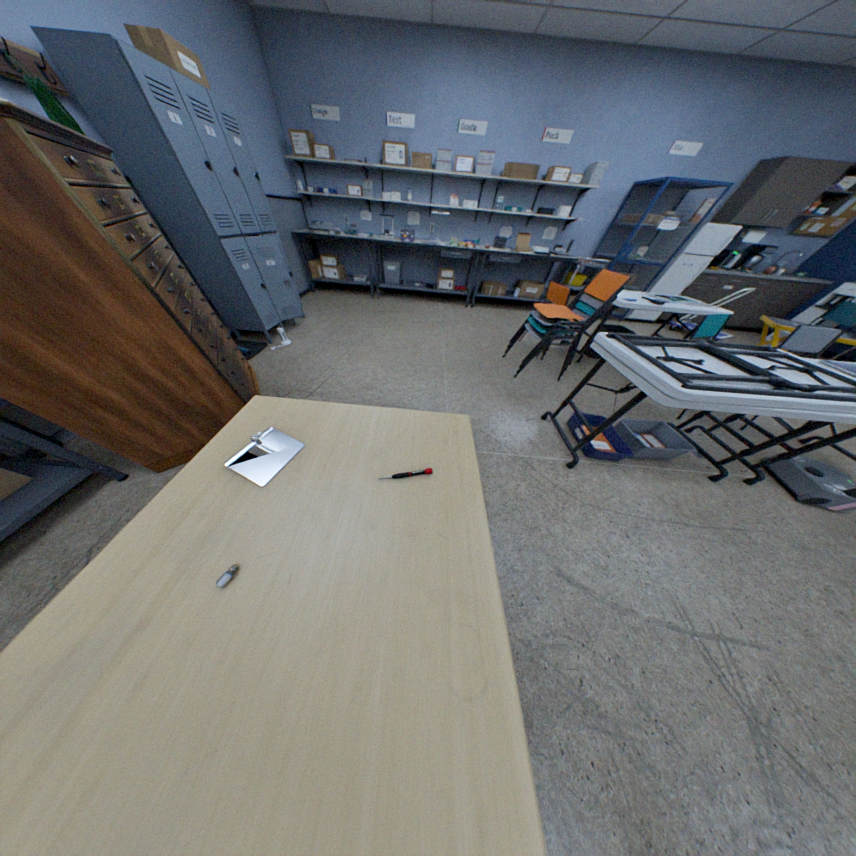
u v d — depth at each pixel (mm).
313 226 3323
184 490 431
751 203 2823
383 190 3165
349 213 3402
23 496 905
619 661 787
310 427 576
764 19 1865
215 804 212
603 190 3033
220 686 263
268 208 2097
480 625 318
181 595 319
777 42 2061
